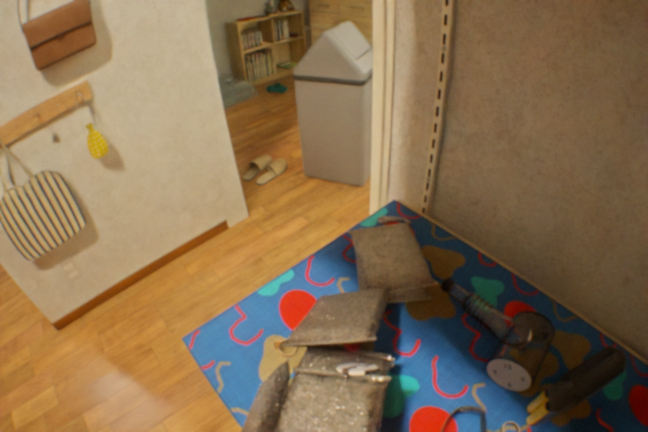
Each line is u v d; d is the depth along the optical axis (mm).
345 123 1688
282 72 3408
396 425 320
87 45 811
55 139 932
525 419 304
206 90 1282
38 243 975
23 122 802
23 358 1084
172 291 1424
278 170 2035
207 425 984
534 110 350
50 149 933
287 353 393
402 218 556
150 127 1192
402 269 436
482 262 484
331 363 324
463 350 381
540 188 392
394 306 438
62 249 1121
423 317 422
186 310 1348
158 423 972
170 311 1343
